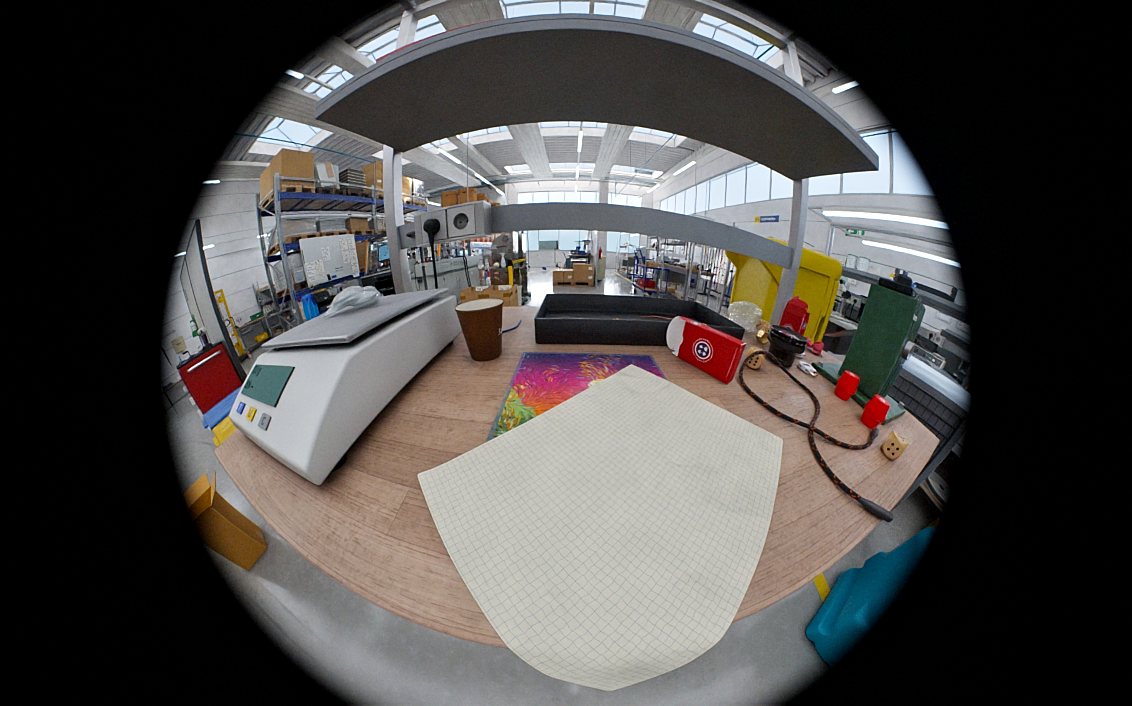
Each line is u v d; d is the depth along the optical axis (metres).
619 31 0.085
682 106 0.226
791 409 0.202
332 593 0.322
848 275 1.171
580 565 0.095
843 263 1.147
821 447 0.140
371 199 3.532
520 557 0.098
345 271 3.355
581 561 0.097
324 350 0.155
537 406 0.224
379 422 0.188
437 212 0.393
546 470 0.156
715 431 0.186
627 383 0.260
